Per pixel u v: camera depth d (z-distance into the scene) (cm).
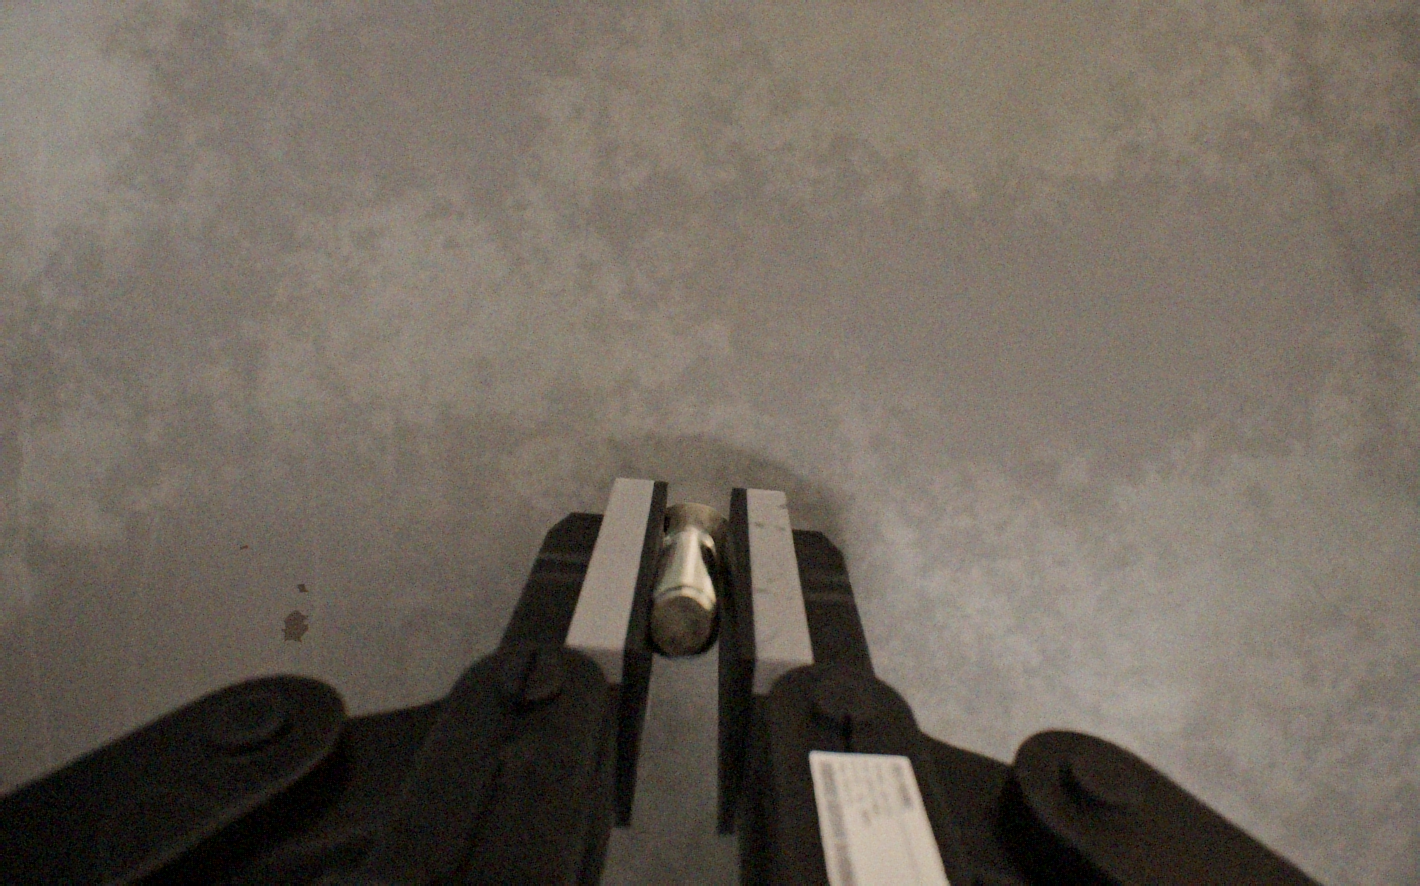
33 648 11.8
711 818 12.2
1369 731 12.4
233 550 11.9
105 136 11.7
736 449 12.0
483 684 6.0
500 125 11.8
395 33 11.7
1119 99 12.1
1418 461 12.4
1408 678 12.4
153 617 11.8
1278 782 12.4
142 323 11.7
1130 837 5.2
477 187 11.8
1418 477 12.4
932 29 12.0
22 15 11.6
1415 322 12.3
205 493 11.8
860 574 12.1
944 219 12.1
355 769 5.7
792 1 11.9
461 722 5.6
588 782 5.2
